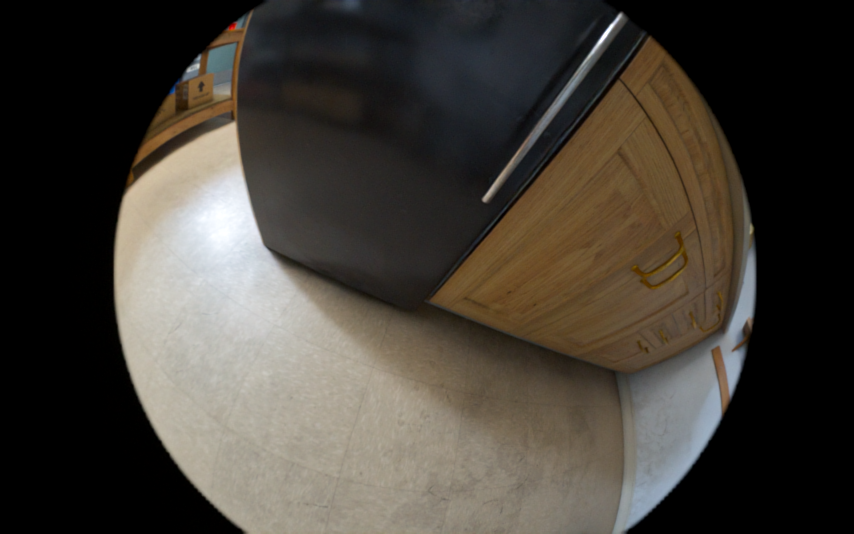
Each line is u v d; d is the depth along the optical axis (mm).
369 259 423
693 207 162
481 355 644
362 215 331
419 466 362
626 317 440
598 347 611
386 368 488
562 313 479
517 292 448
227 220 473
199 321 294
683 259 242
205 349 274
